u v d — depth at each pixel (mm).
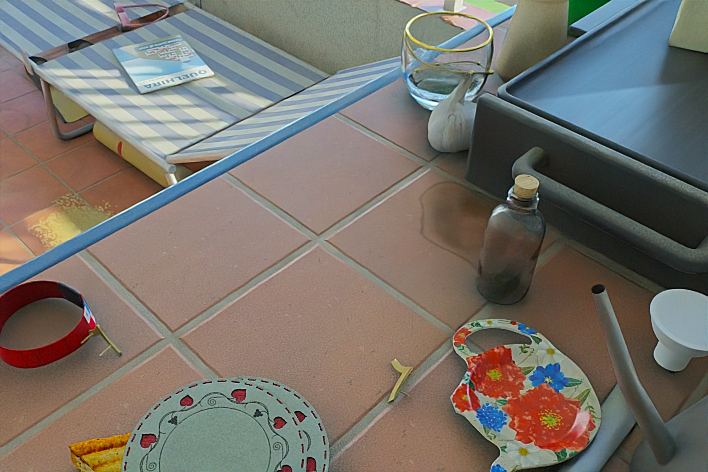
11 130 2183
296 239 533
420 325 469
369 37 1905
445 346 456
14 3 2179
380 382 434
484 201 570
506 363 441
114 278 499
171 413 379
